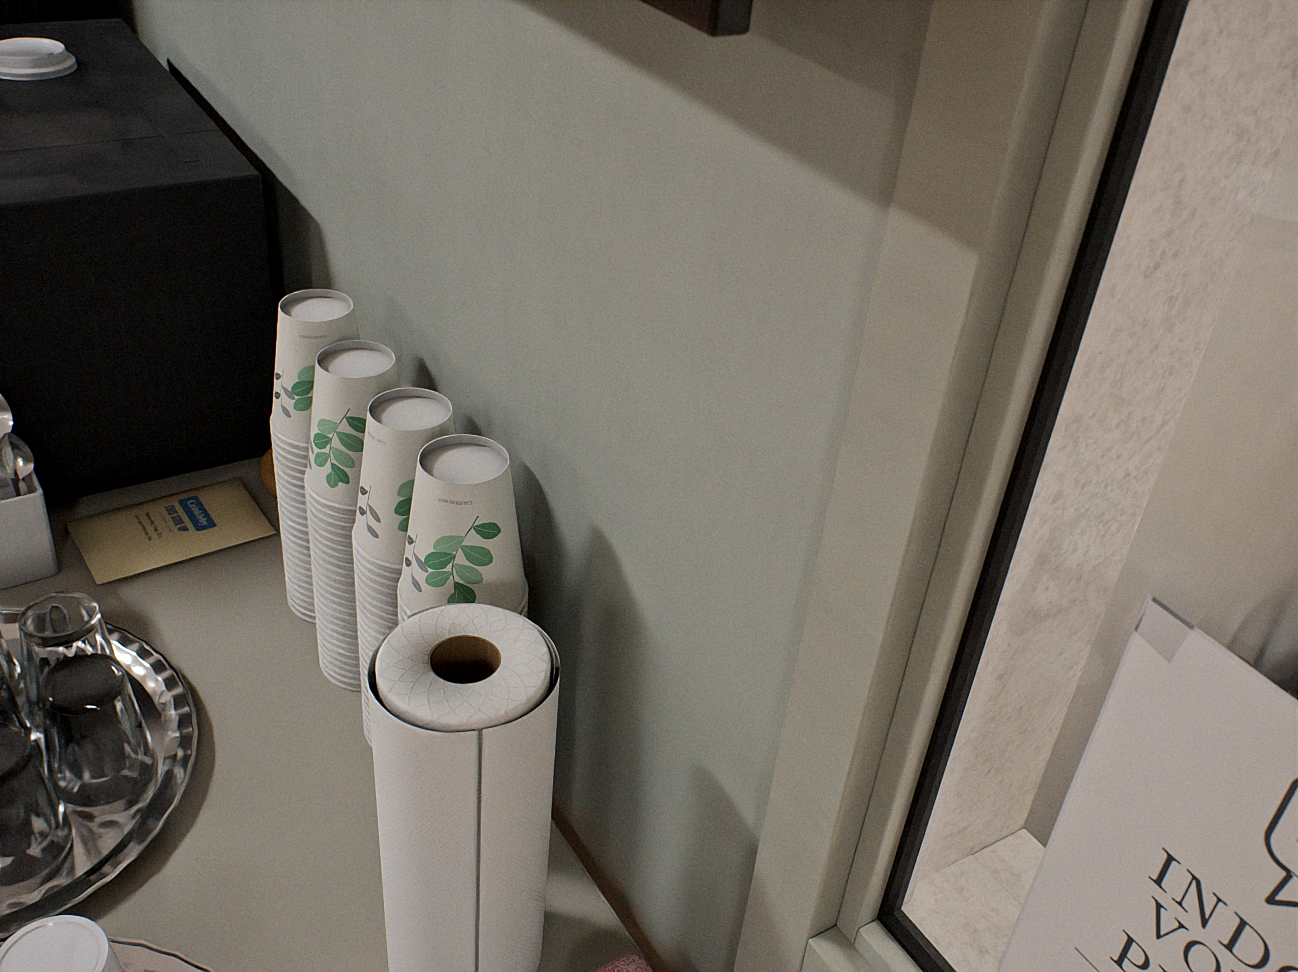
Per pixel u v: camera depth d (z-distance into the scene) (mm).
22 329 1128
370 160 1045
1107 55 431
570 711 963
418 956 806
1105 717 527
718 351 666
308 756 1020
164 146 1204
